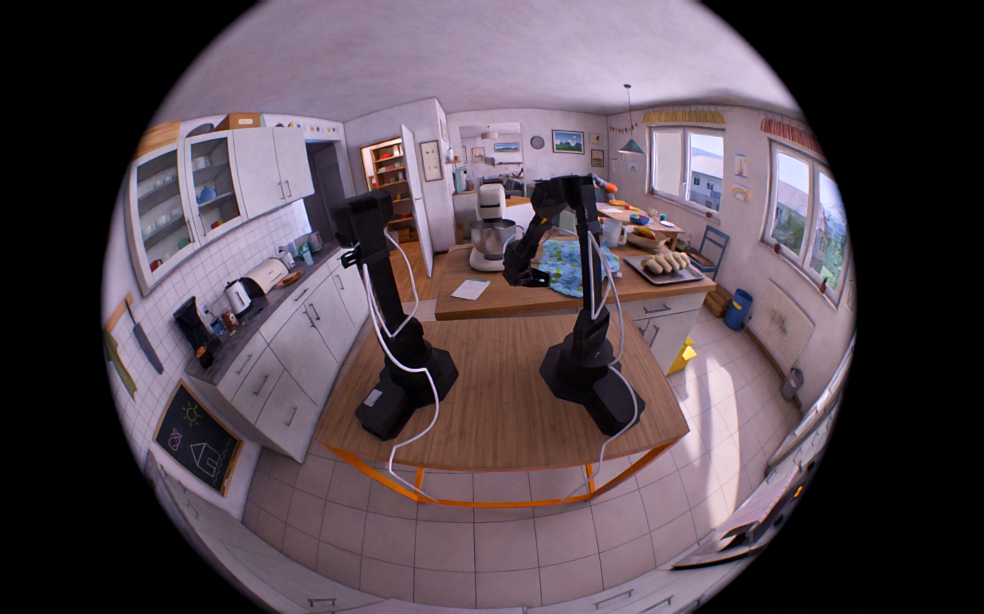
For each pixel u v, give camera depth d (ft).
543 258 3.535
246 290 3.797
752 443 1.944
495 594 1.489
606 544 1.923
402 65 4.094
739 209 4.233
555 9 1.613
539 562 1.943
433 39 2.952
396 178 13.156
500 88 7.433
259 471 2.891
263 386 2.918
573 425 1.386
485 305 2.654
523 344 2.114
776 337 2.963
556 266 3.260
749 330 4.470
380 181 13.041
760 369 3.306
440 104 9.184
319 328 5.023
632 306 2.771
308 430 4.020
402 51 3.259
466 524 2.690
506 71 5.481
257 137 2.763
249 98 1.995
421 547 2.293
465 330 2.368
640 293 2.538
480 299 2.767
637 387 1.518
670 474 2.571
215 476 1.552
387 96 6.430
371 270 1.191
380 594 1.304
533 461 1.221
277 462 3.269
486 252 3.213
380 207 1.028
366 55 2.935
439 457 1.303
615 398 1.316
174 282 1.711
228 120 1.700
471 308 2.633
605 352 1.554
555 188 1.152
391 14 1.571
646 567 1.191
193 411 1.744
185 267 2.018
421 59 3.966
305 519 2.304
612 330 2.102
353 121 8.019
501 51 3.911
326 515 2.528
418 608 0.998
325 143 10.553
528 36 2.959
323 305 5.285
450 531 2.580
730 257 5.280
